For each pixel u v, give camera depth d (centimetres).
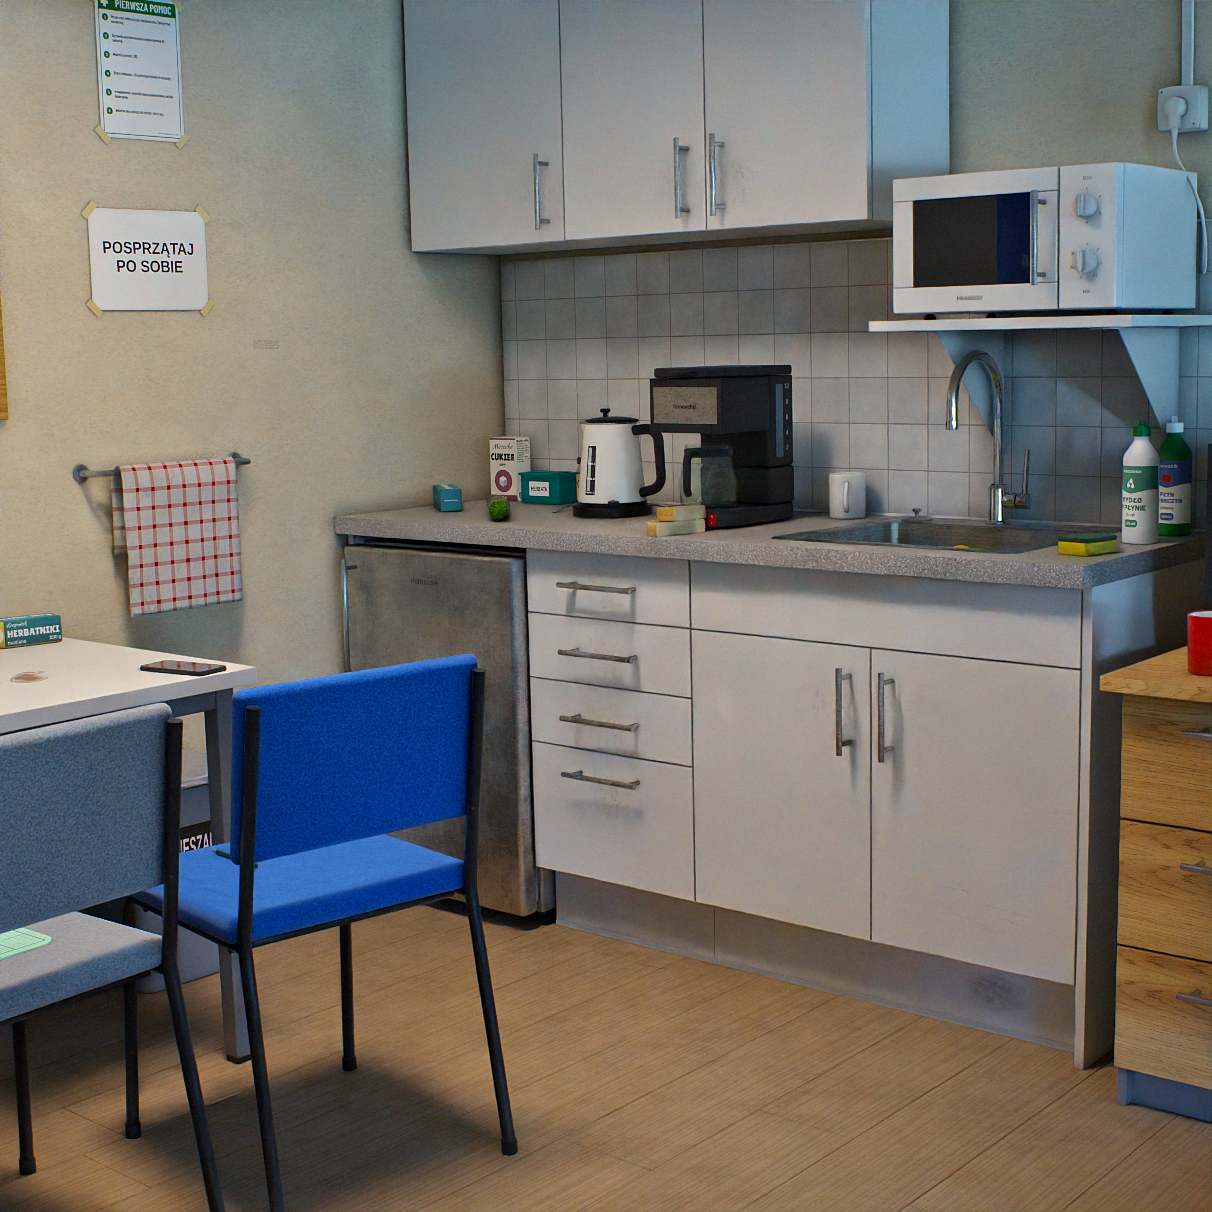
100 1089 324.2
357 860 296.8
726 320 420.9
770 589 354.3
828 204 362.7
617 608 380.5
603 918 403.1
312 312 420.4
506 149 416.7
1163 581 332.4
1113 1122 300.7
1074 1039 330.4
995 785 327.2
